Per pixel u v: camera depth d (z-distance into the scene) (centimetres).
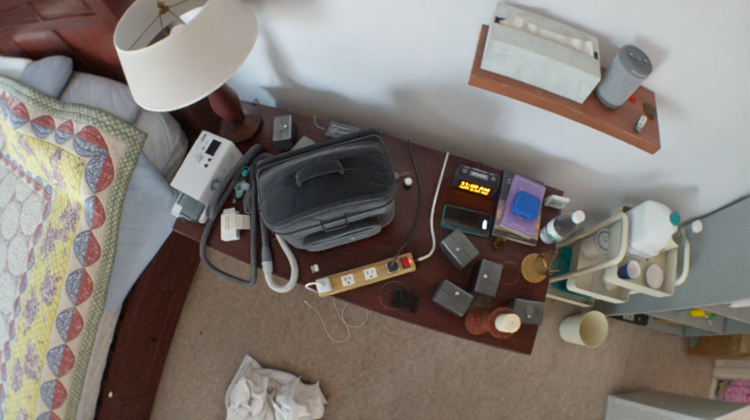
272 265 98.5
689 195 86.1
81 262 95.1
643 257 91.8
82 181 93.0
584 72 51.7
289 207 74.2
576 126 85.3
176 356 155.2
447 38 75.1
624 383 139.3
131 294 125.7
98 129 94.8
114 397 108.2
